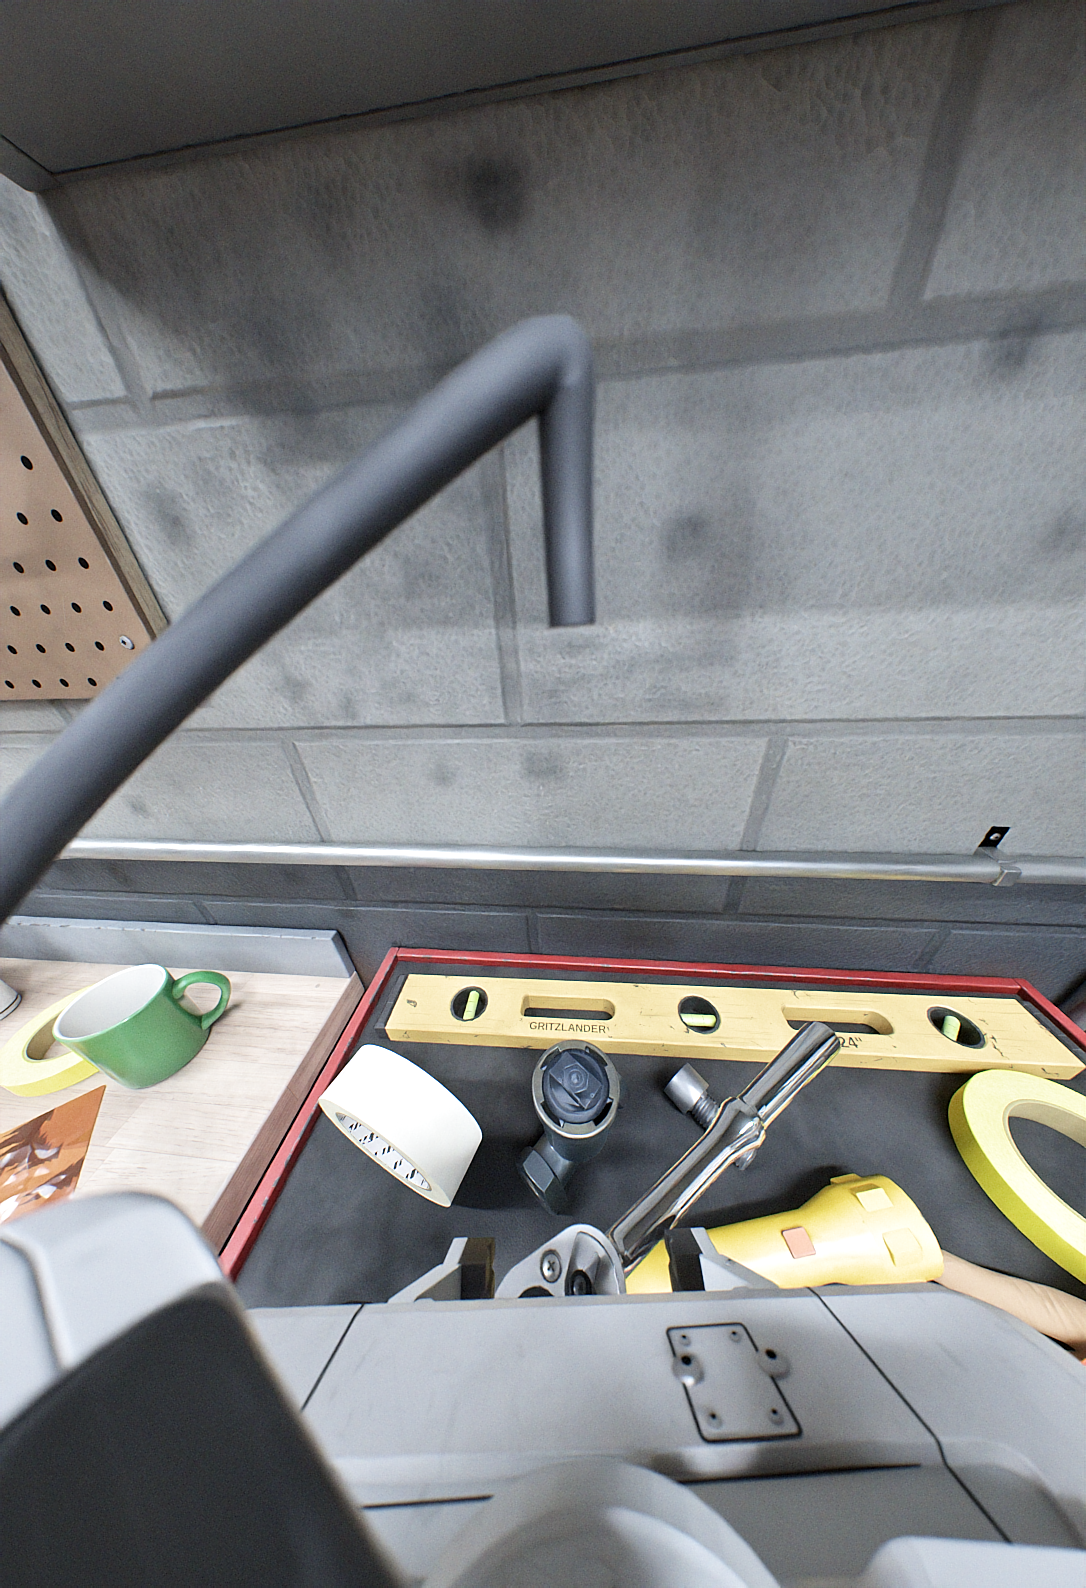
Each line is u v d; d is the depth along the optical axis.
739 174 0.163
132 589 0.261
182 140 0.165
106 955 0.501
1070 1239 0.223
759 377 0.193
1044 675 0.249
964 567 0.224
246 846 0.373
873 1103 0.305
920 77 0.148
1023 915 0.349
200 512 0.247
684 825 0.334
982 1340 0.081
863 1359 0.079
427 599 0.261
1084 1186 0.259
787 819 0.322
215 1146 0.333
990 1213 0.250
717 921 0.390
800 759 0.294
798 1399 0.072
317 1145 0.297
